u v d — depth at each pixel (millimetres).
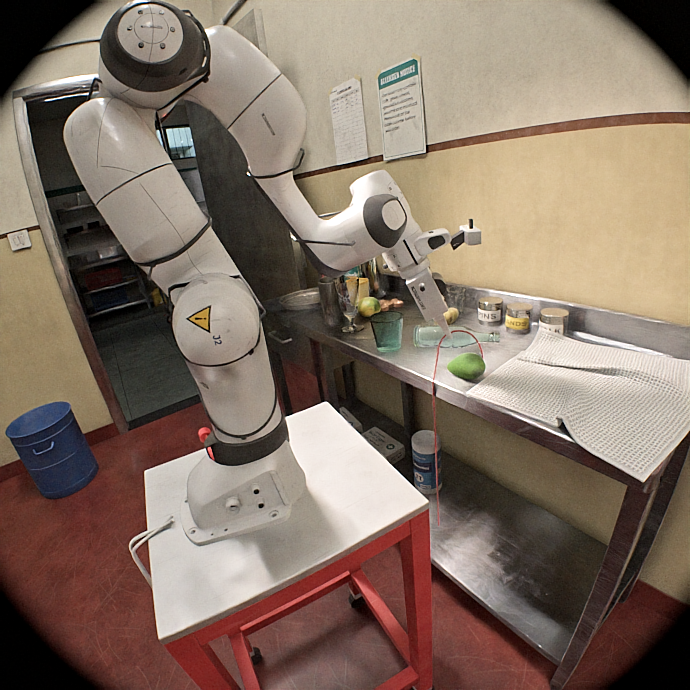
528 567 1045
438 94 1059
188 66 373
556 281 971
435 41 996
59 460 1765
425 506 582
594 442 566
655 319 779
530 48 803
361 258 634
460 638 1039
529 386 745
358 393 2076
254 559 520
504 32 835
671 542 889
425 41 1022
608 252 838
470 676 931
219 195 2136
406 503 585
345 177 1548
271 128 476
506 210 1021
